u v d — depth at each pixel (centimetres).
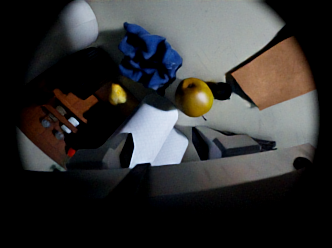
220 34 20.6
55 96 38.8
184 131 44.4
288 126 25.8
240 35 19.3
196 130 8.7
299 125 24.2
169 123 35.8
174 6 20.5
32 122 39.1
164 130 34.1
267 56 19.2
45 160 39.1
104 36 31.3
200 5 18.8
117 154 6.3
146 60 26.7
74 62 28.9
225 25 19.3
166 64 23.1
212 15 19.1
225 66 24.0
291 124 25.1
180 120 41.3
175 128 45.4
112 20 27.1
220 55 23.0
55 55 24.1
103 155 5.1
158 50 25.3
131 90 41.8
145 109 33.8
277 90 21.7
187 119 39.4
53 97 38.3
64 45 24.7
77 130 40.5
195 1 18.7
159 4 21.2
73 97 49.3
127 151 7.5
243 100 27.1
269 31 16.9
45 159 39.2
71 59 29.4
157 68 28.3
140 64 28.1
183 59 26.9
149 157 29.8
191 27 21.8
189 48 24.7
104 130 53.7
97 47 35.0
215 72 25.7
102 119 54.3
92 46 35.5
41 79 43.3
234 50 21.4
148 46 23.7
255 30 17.8
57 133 39.1
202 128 8.5
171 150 41.0
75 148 40.8
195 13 20.0
